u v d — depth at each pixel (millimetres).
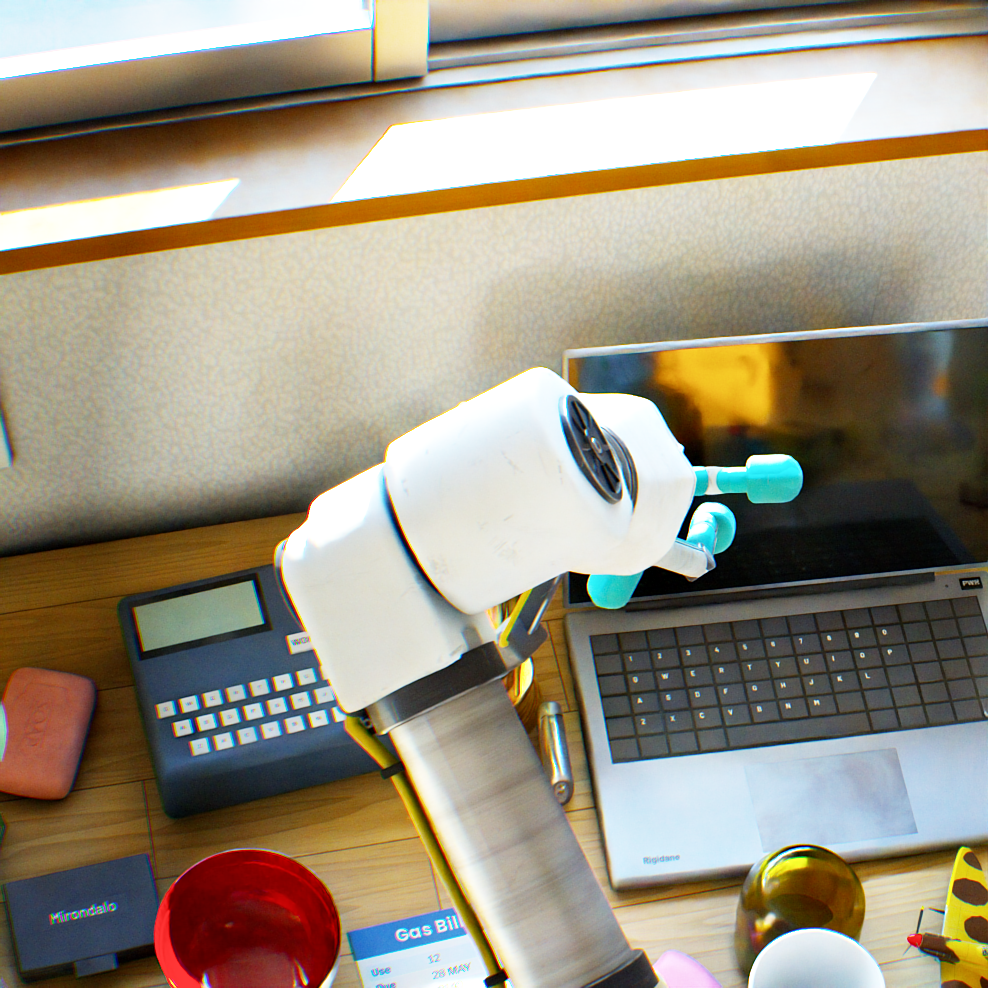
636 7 1462
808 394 1472
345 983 1349
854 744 1504
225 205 1325
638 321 1533
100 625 1474
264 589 1450
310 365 1462
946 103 1479
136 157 1338
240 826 1402
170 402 1445
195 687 1395
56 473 1461
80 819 1382
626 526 892
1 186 1306
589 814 1453
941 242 1564
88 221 1300
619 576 1129
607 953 877
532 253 1446
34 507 1481
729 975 1399
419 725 869
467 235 1414
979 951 1401
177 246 1323
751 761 1483
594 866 1431
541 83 1431
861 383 1479
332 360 1465
